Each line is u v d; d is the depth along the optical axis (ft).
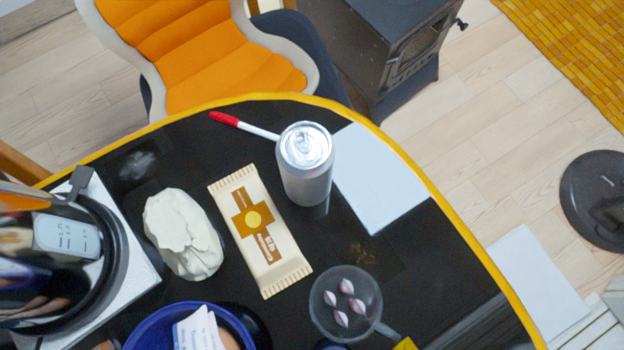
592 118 4.539
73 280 1.444
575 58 4.759
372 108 4.258
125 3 2.373
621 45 4.806
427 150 4.444
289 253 1.630
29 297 1.286
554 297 3.927
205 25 2.717
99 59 4.849
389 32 3.237
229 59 2.870
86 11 2.260
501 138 4.478
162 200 1.722
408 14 3.288
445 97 4.641
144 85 2.787
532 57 4.790
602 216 4.002
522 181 4.323
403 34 3.231
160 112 2.688
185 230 1.574
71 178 1.722
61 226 1.382
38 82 4.761
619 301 3.723
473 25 4.937
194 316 1.468
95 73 4.790
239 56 2.872
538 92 4.647
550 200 4.256
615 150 4.358
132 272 1.730
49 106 4.663
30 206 1.290
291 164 1.366
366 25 3.333
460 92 4.658
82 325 1.640
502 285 1.751
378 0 3.334
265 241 1.647
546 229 4.163
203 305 1.457
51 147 4.506
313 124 1.416
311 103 2.029
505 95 4.640
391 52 3.362
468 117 4.560
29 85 4.750
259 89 2.725
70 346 1.669
